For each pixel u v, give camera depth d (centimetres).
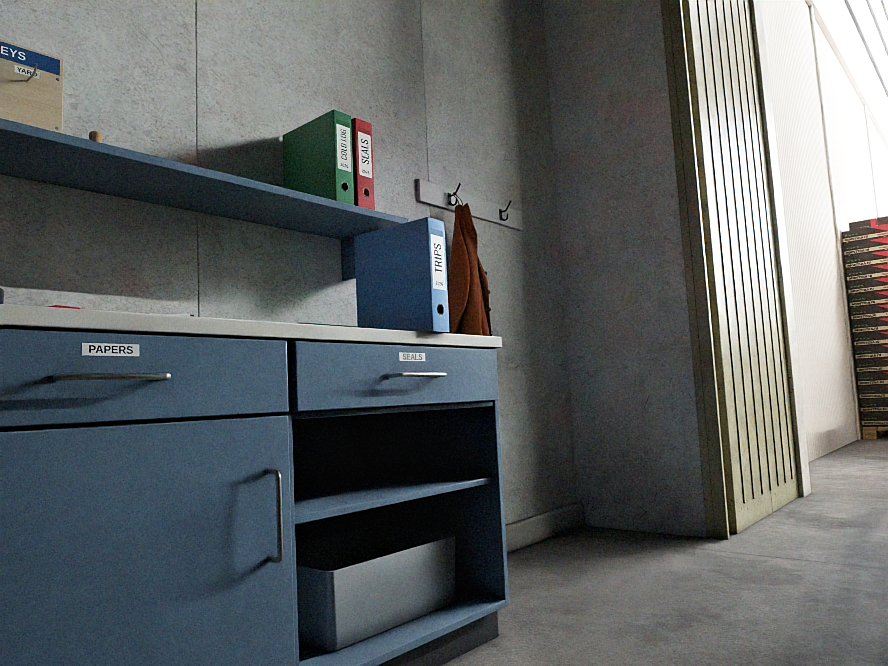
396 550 215.0
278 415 143.8
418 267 182.4
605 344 354.9
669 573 257.7
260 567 134.3
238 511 131.8
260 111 228.9
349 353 158.1
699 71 346.2
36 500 105.0
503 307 327.7
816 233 715.8
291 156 230.0
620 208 352.2
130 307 188.1
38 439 106.1
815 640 182.8
